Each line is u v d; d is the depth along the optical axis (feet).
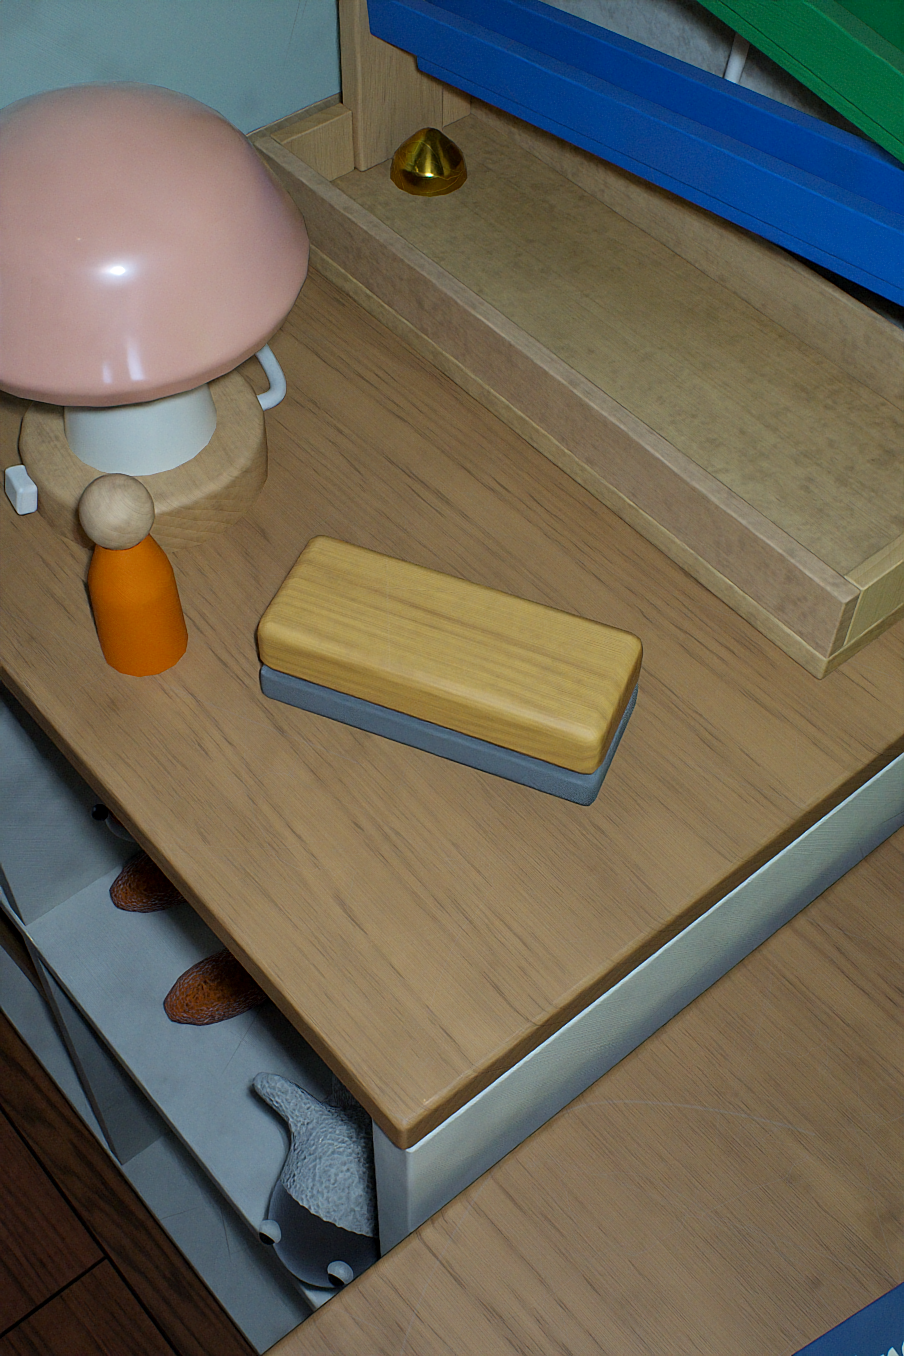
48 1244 3.805
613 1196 1.564
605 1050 1.665
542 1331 1.486
